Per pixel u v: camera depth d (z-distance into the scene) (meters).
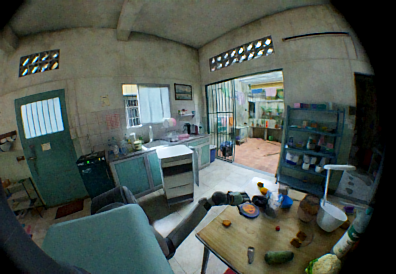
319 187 1.069
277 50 1.302
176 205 1.617
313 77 0.989
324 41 0.602
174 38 2.168
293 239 0.298
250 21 1.408
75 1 0.614
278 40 1.211
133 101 4.503
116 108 1.895
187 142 2.243
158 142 2.372
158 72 2.231
